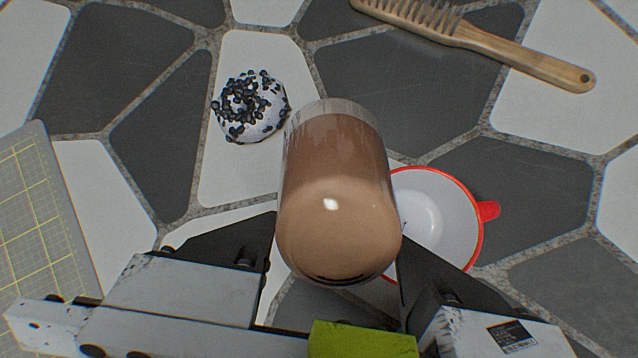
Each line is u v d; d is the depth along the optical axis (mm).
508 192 346
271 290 370
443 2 378
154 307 98
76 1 449
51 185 421
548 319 328
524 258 337
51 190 420
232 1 416
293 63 395
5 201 428
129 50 429
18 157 432
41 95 440
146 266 109
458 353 103
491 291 137
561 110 347
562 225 335
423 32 365
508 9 366
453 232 312
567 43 354
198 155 400
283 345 95
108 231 406
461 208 291
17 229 421
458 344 106
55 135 431
